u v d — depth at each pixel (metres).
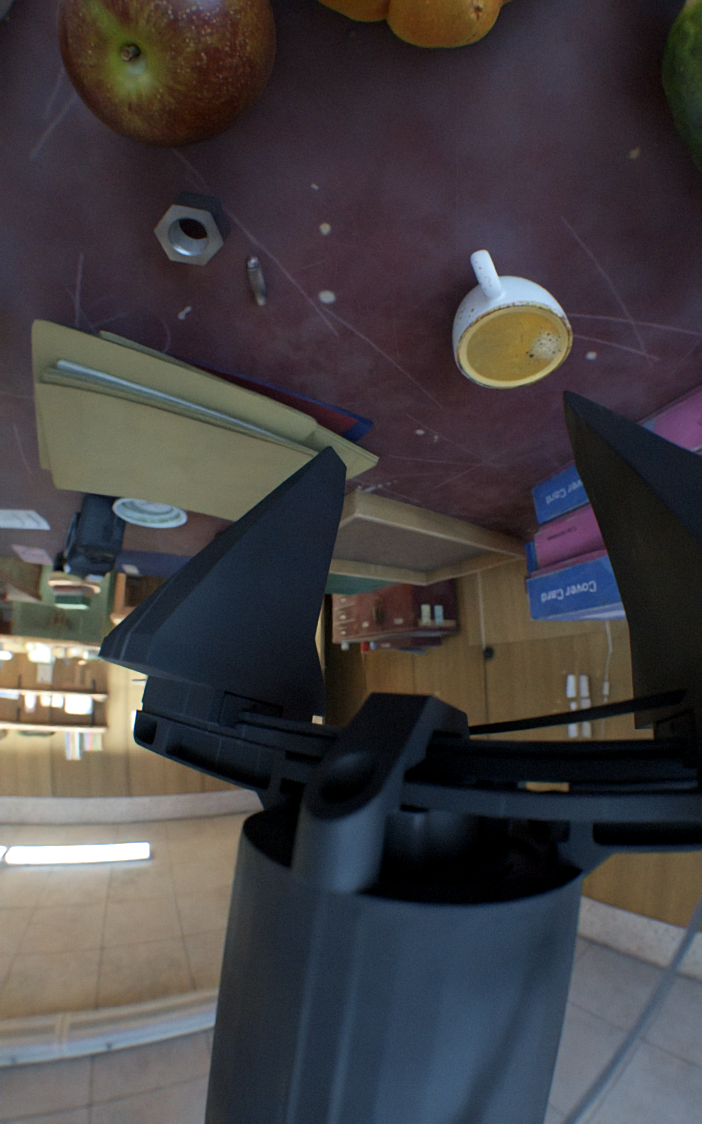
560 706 1.968
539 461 0.369
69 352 0.163
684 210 0.104
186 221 0.122
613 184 0.102
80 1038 0.653
